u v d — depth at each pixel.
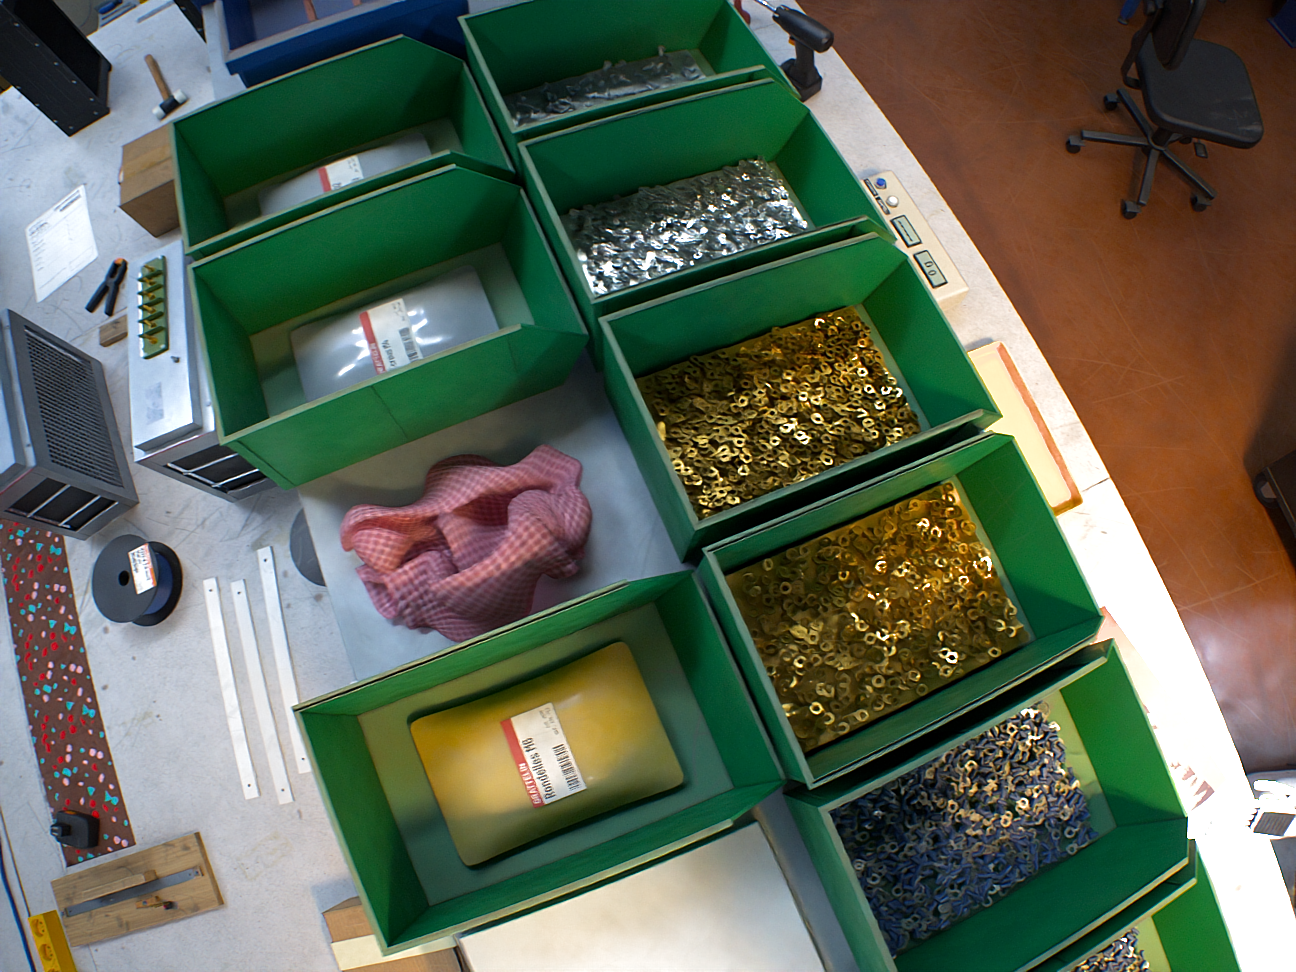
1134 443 2.151
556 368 0.775
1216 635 1.995
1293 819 0.988
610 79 0.931
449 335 0.784
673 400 0.796
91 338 1.588
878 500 0.734
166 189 1.505
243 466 1.334
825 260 0.721
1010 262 2.321
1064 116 2.437
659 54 0.928
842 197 0.835
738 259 0.702
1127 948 0.647
